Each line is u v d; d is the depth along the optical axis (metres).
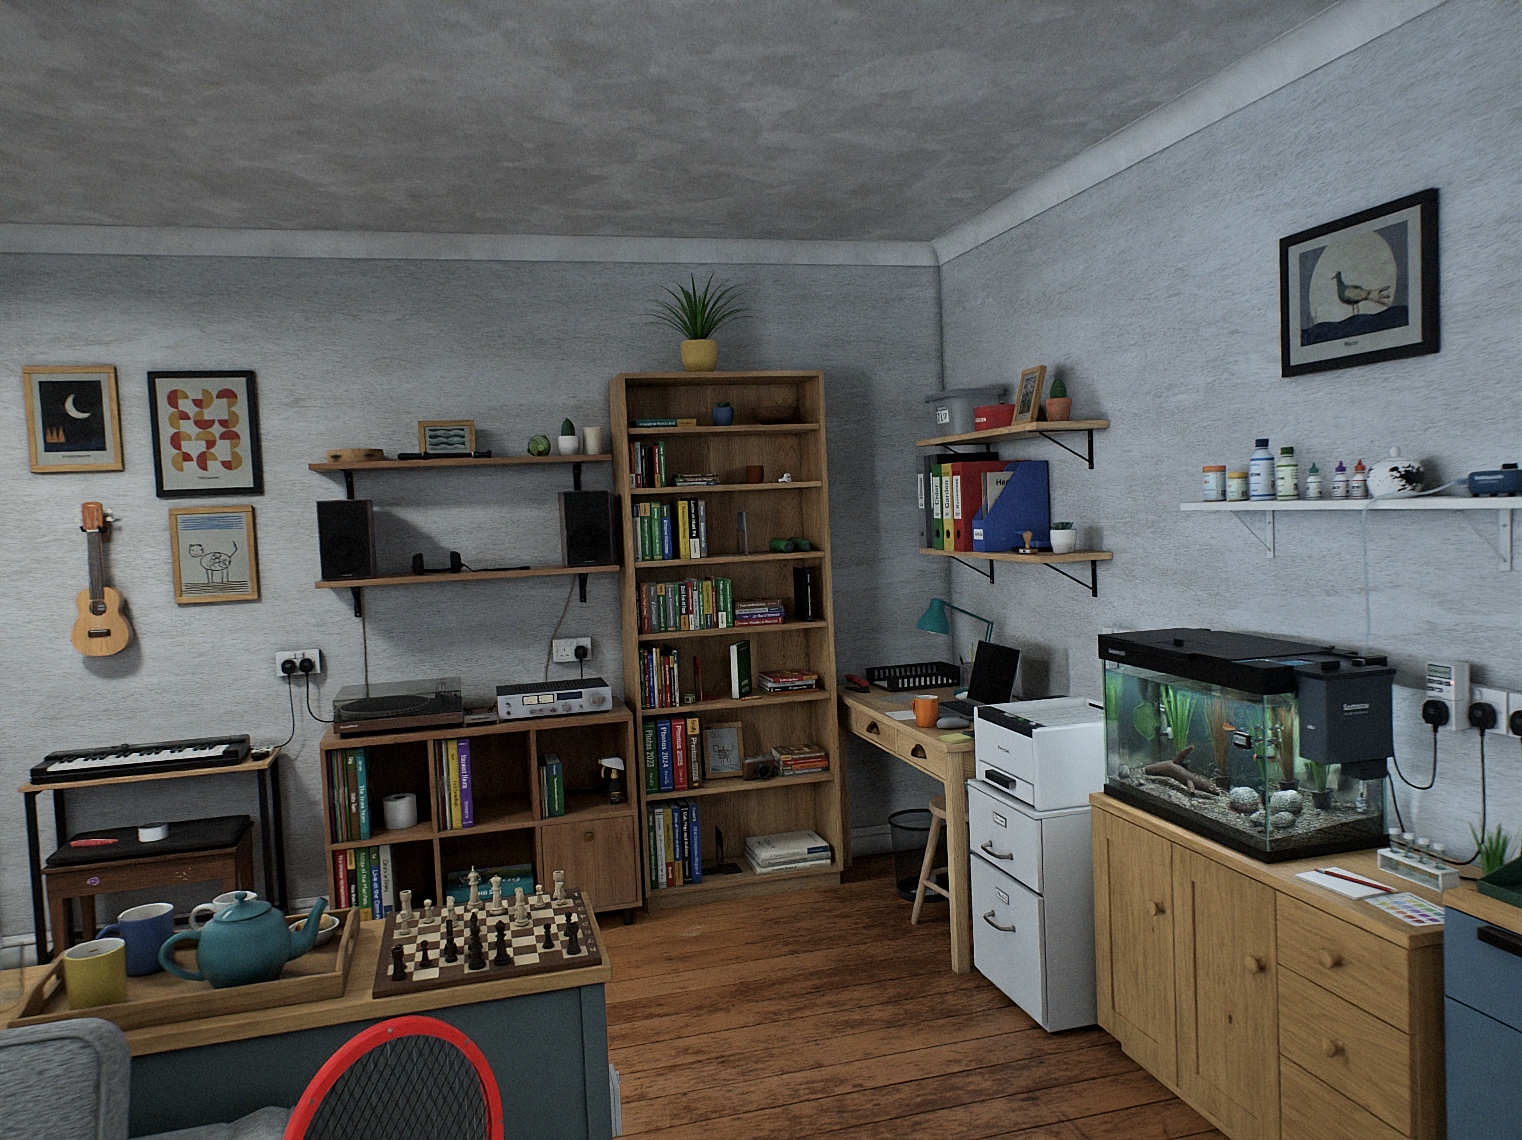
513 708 3.917
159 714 3.971
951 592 4.740
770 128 3.096
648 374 4.050
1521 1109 1.787
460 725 3.897
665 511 4.119
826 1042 3.100
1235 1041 2.452
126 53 2.435
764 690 4.386
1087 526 3.682
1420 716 2.439
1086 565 3.702
